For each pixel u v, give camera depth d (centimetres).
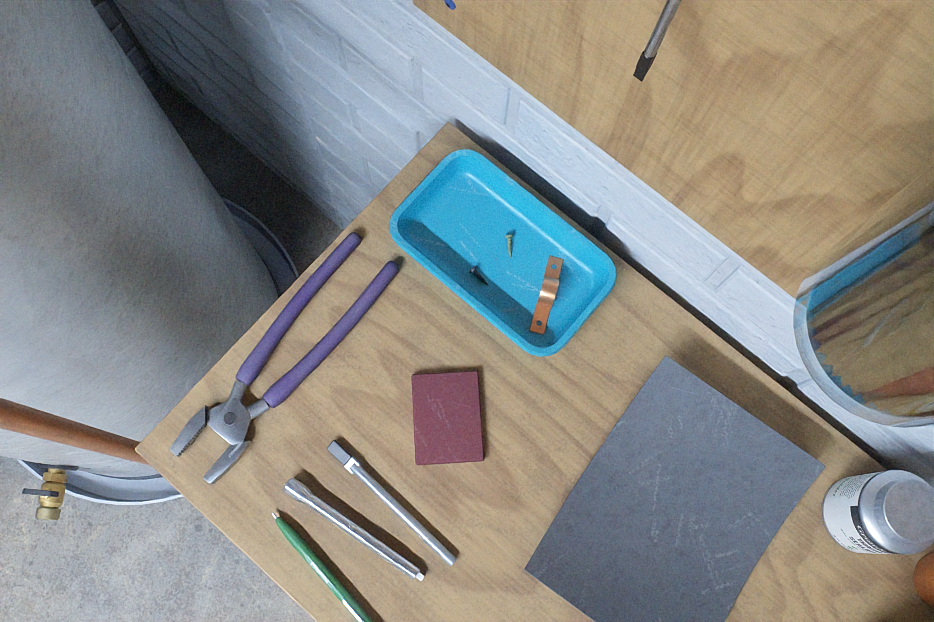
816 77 43.3
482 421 76.7
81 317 83.6
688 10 46.0
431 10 66.6
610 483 74.3
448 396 76.3
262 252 169.1
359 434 76.2
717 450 74.5
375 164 118.0
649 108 56.0
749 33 44.2
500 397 77.3
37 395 89.3
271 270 168.2
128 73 86.1
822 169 48.6
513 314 78.8
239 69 128.9
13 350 78.3
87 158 73.6
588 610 69.6
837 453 76.5
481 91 76.6
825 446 76.6
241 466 75.3
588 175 74.8
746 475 74.2
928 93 39.1
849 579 73.7
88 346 88.4
